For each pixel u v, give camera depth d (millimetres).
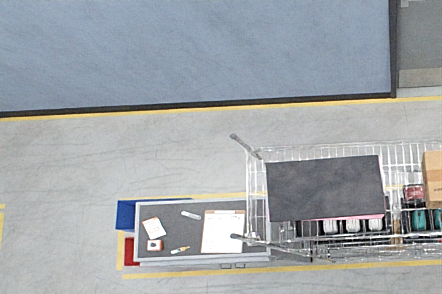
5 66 2310
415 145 2873
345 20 2040
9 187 2866
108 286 2718
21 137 2939
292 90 2759
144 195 2837
